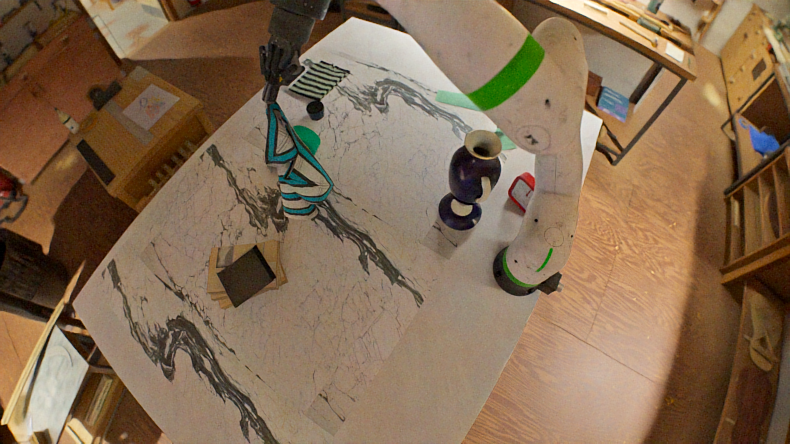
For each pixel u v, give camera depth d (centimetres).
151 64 269.2
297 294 88.5
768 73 170.6
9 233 124.4
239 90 239.4
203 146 113.7
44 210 194.8
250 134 114.9
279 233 96.8
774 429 99.7
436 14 33.5
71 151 222.3
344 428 73.0
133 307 85.8
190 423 71.8
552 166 68.2
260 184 104.8
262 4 305.3
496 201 100.9
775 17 188.1
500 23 33.4
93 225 187.5
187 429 71.0
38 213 193.7
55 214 192.6
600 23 134.6
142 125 119.3
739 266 150.2
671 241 175.6
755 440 97.7
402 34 141.4
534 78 35.7
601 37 193.7
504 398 142.1
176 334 82.6
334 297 88.1
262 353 81.1
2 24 137.3
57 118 202.5
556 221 69.7
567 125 38.5
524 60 34.8
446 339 82.9
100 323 83.1
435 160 107.7
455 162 75.3
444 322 84.9
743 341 125.5
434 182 103.9
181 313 85.5
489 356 80.5
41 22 175.8
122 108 126.0
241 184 105.1
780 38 159.0
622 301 160.5
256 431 71.8
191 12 313.4
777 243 119.0
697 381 135.3
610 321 156.0
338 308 86.7
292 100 122.1
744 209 172.0
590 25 141.0
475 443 133.1
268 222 98.5
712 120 228.4
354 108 119.0
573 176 68.9
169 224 98.8
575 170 67.8
